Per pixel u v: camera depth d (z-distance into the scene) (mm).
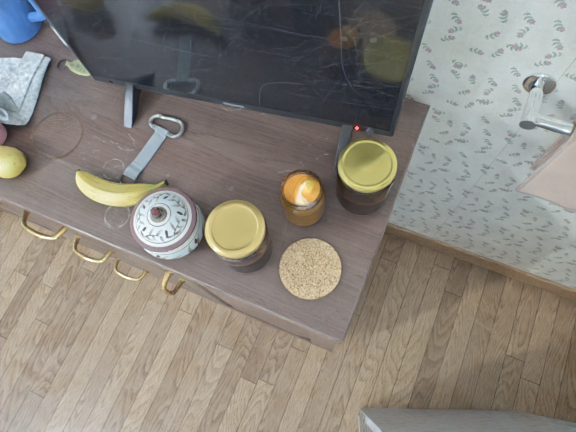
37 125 864
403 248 1537
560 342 1398
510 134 832
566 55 629
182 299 1541
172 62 714
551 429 874
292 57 624
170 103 856
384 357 1426
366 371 1416
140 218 676
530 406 1346
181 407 1426
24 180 826
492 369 1389
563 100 706
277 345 1465
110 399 1452
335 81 649
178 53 686
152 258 756
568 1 557
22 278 1614
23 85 880
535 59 656
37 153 843
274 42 604
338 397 1398
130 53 721
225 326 1499
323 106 718
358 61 596
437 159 1014
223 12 575
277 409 1401
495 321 1434
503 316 1437
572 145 666
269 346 1466
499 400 1359
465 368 1396
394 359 1421
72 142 845
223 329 1496
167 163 814
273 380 1430
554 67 655
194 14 594
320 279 715
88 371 1487
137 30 659
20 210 1125
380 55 574
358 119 727
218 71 704
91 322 1541
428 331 1441
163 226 664
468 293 1470
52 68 907
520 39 635
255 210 641
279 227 756
